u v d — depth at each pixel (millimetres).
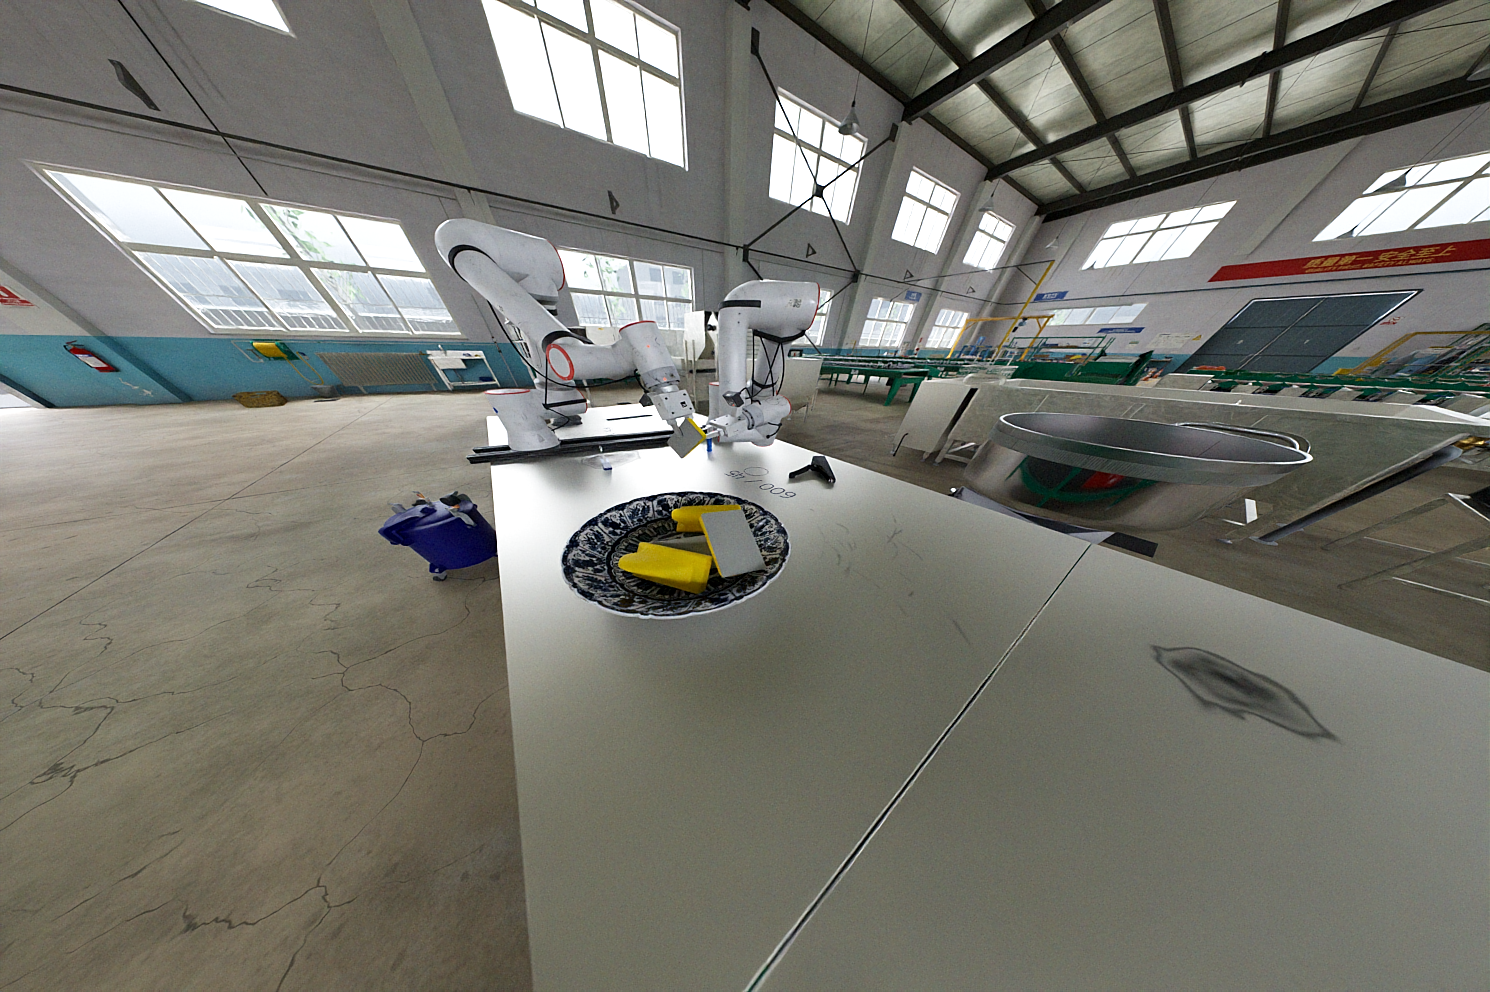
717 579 441
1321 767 259
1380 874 206
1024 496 1247
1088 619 400
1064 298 15085
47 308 3985
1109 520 1111
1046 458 1142
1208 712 298
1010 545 550
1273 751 269
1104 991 167
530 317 547
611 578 420
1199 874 205
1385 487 1410
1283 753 268
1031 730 281
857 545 543
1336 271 10250
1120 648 361
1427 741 278
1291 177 10190
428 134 4688
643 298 7819
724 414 827
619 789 240
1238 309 11816
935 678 325
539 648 350
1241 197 10928
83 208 3883
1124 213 12852
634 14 5142
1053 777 251
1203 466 907
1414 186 9040
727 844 214
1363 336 10343
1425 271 9324
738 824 223
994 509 1524
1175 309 12860
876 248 10226
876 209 9466
